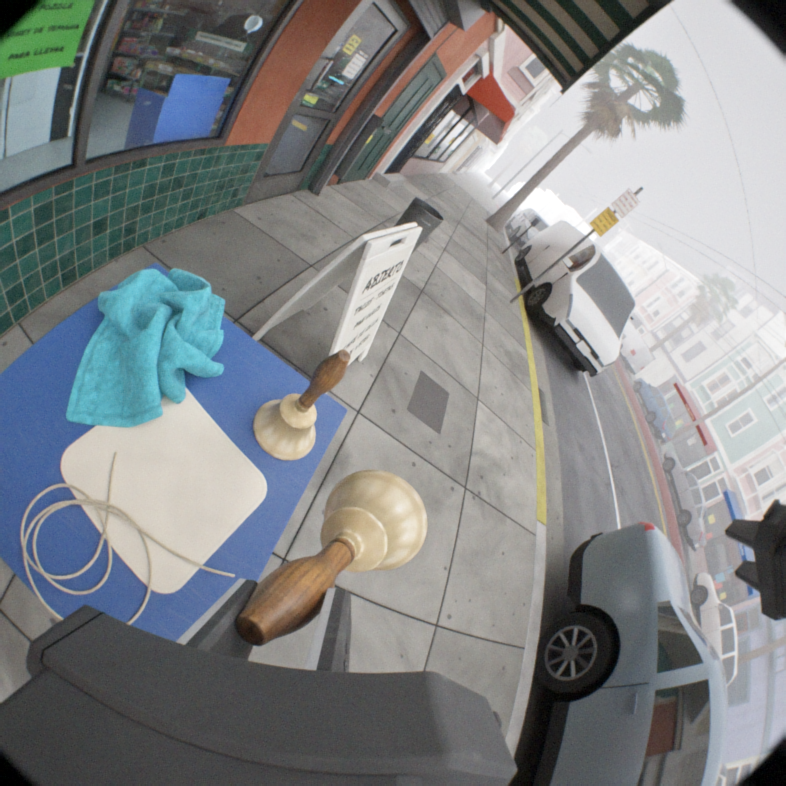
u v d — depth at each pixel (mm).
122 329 269
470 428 2353
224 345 381
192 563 232
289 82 1295
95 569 172
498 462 2350
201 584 230
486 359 3150
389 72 1912
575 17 588
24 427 174
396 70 1900
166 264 1480
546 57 1243
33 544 137
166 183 1226
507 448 2530
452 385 2507
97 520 194
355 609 1180
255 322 1681
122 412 254
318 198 3002
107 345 271
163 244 1523
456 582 1547
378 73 1880
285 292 1947
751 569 125
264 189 2265
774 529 91
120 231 1159
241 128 1373
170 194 1327
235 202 2035
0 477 136
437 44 1918
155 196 1225
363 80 1856
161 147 988
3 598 341
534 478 2564
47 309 900
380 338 2272
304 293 1269
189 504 262
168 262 1492
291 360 1702
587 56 855
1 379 165
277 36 855
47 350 219
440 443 2064
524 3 775
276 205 2460
